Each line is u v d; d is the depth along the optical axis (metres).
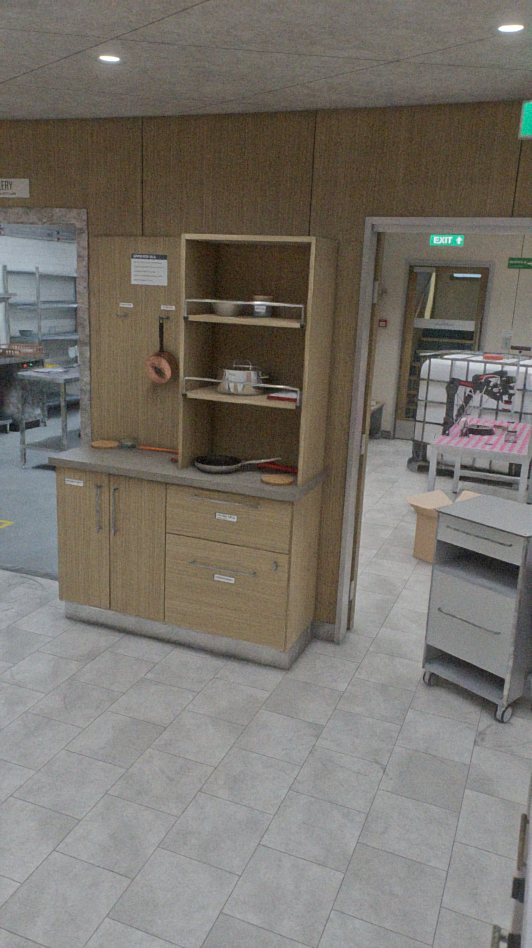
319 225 3.509
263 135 3.518
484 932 2.241
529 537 3.052
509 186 3.179
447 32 2.319
